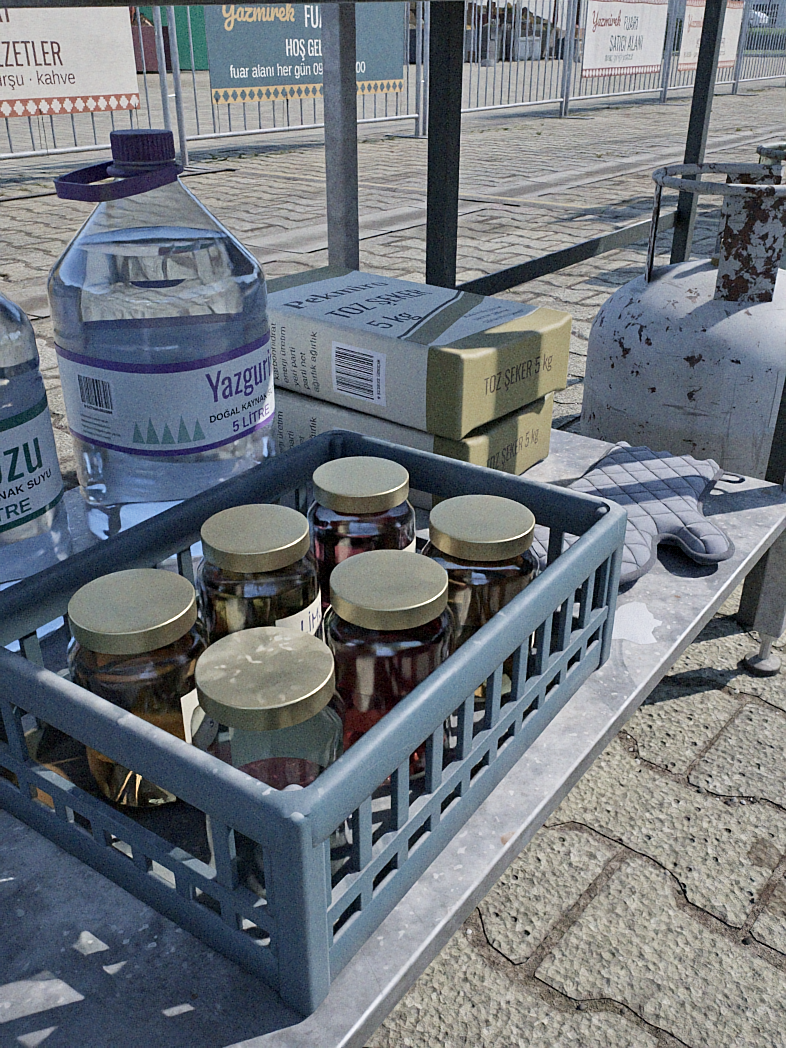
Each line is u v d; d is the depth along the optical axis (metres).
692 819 0.866
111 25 4.513
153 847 0.471
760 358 1.181
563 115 8.428
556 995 0.710
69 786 0.508
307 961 0.431
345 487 0.664
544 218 3.712
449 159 1.161
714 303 1.213
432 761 0.493
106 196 0.709
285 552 0.589
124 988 0.465
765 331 1.185
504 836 0.552
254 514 0.626
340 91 1.106
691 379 1.205
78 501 0.948
